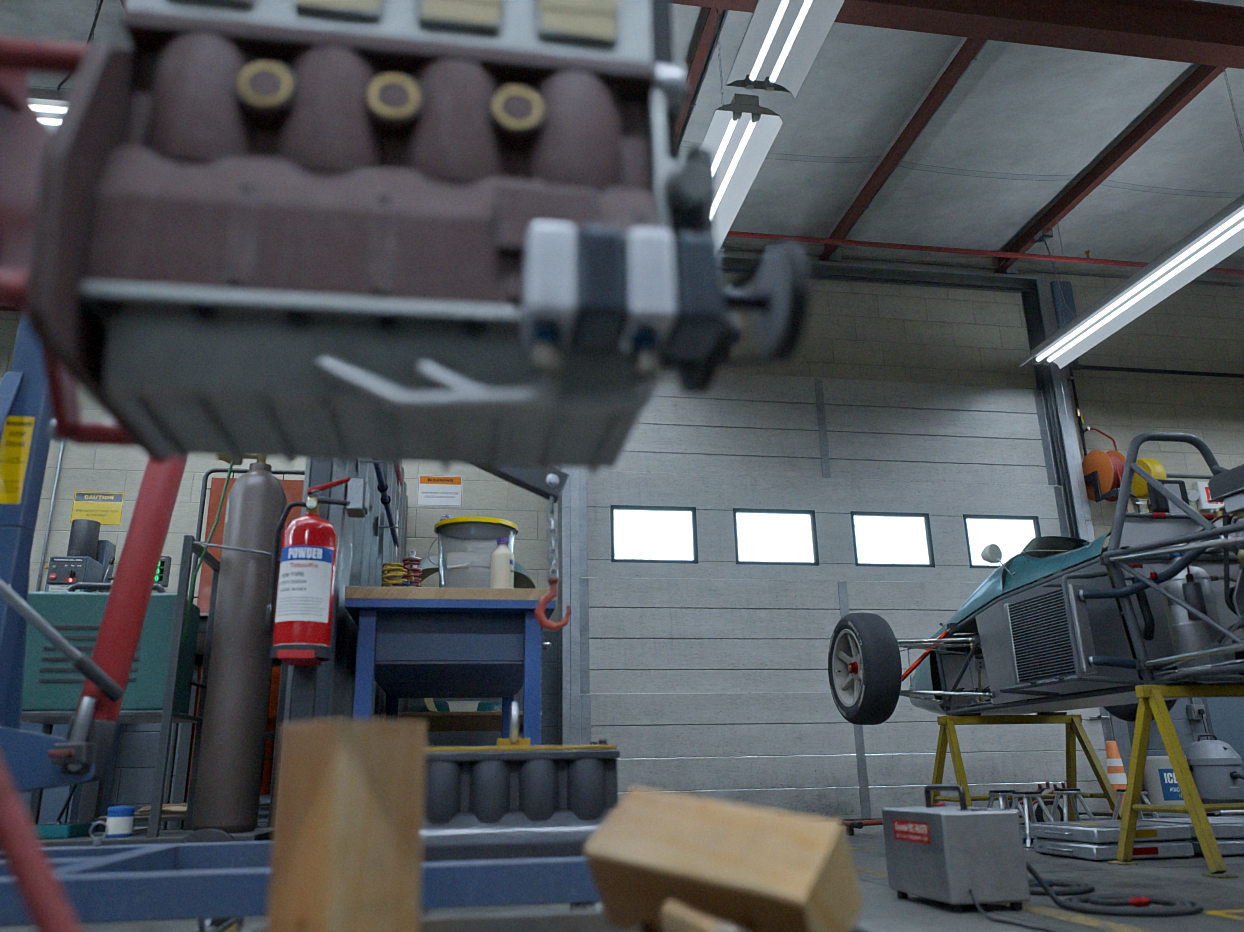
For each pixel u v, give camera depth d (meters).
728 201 5.056
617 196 0.797
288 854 0.763
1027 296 7.610
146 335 0.697
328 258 0.719
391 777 0.782
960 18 4.709
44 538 5.873
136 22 0.765
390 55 0.802
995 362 7.456
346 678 3.228
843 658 4.563
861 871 3.099
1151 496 3.512
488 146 0.795
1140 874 2.867
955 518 6.855
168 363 0.699
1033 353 6.938
